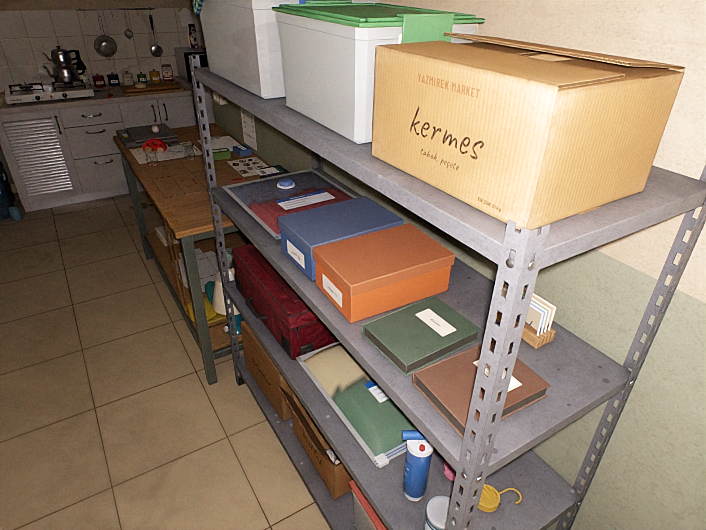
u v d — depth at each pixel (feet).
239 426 7.353
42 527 5.983
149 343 8.906
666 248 3.176
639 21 2.959
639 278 3.387
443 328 3.813
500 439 3.055
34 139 12.554
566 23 3.355
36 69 13.451
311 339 5.749
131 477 6.588
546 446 4.613
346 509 5.748
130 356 8.603
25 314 9.553
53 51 12.399
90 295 10.140
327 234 4.509
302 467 6.216
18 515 6.105
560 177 2.191
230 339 7.642
